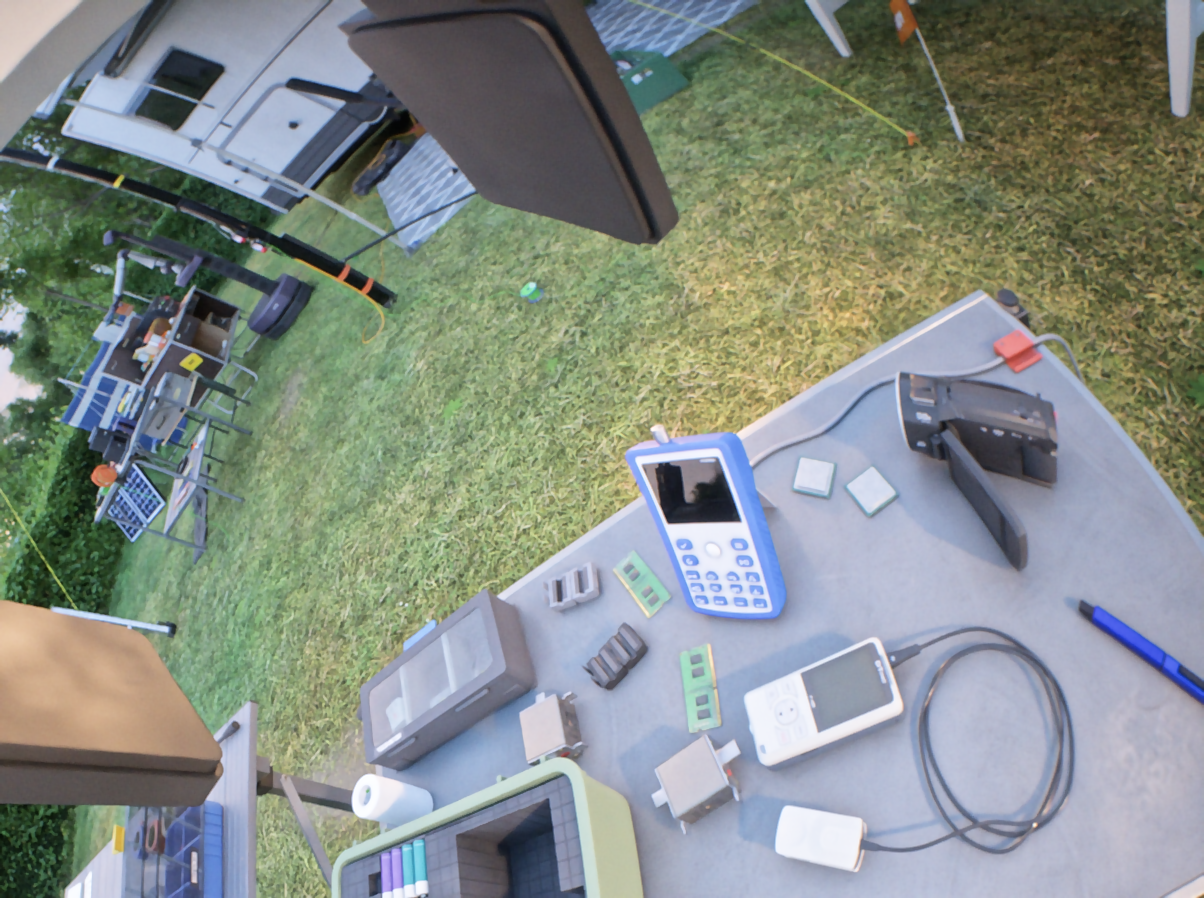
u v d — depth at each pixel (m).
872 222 0.616
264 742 2.437
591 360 1.393
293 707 2.305
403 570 1.909
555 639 0.600
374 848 0.623
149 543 5.199
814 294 0.814
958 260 0.464
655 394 1.212
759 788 0.408
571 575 0.579
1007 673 0.244
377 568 2.042
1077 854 0.187
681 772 0.437
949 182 0.382
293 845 2.115
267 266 5.244
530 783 0.485
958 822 0.272
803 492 0.389
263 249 2.052
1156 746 0.133
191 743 0.080
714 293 1.054
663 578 0.505
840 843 0.327
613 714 0.531
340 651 2.121
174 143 2.878
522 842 0.569
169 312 3.754
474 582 1.642
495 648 0.599
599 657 0.542
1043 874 0.209
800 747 0.362
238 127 2.829
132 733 0.073
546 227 1.625
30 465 14.512
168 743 0.077
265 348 4.003
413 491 1.964
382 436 2.206
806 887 0.363
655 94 1.089
